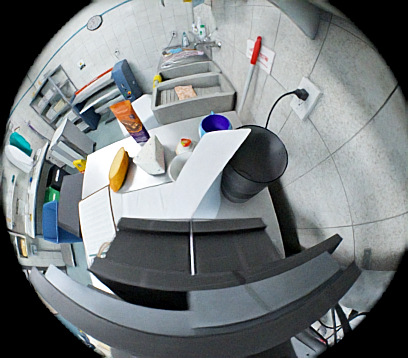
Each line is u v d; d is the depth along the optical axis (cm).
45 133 102.1
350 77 9.5
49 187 96.2
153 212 33.8
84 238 30.9
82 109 144.9
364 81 6.5
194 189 12.9
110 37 75.8
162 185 36.9
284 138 44.6
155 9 61.9
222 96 75.9
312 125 28.2
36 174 68.4
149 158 32.7
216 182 31.4
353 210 17.4
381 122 6.5
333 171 24.2
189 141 35.5
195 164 16.5
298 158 39.2
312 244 34.2
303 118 29.5
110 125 197.8
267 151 23.9
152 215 33.5
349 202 19.0
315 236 32.9
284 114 39.8
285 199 53.0
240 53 49.5
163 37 119.1
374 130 9.0
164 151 42.2
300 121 32.8
